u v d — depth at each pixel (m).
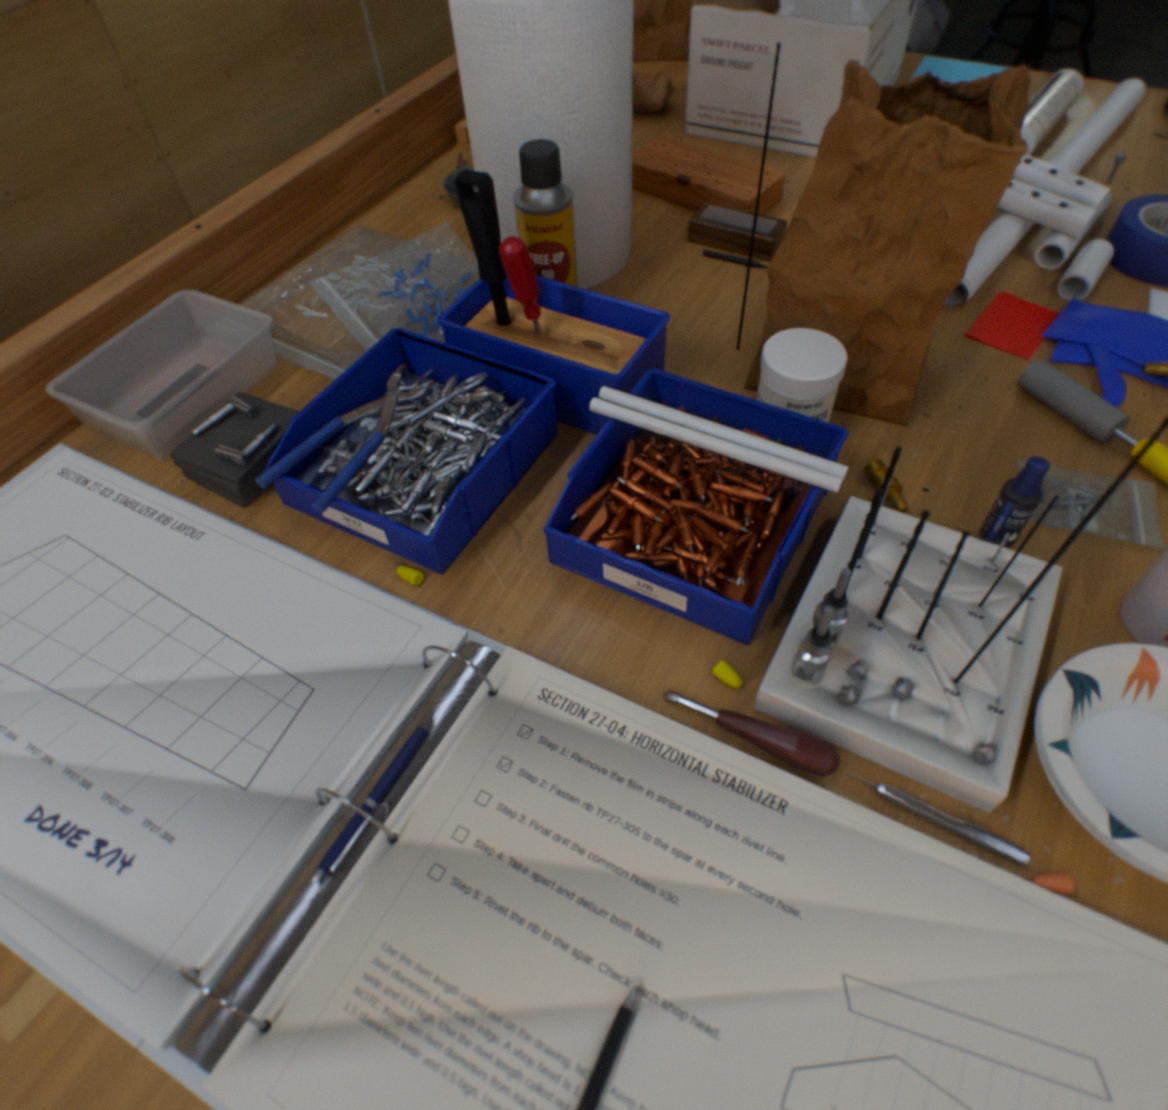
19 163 2.119
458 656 0.588
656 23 1.336
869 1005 0.468
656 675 0.631
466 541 0.718
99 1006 0.498
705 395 0.743
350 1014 0.476
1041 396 0.794
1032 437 0.777
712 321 0.914
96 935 0.516
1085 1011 0.462
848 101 0.618
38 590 0.695
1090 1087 0.439
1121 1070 0.443
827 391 0.711
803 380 0.693
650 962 0.487
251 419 0.783
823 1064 0.451
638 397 0.717
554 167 0.775
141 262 0.875
